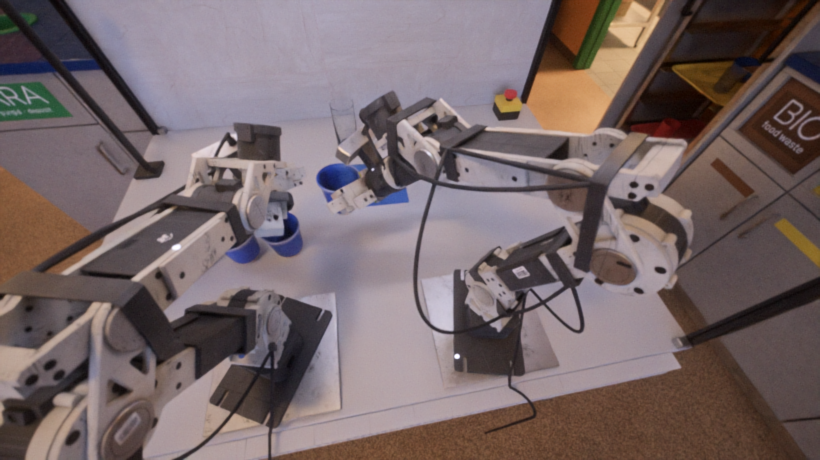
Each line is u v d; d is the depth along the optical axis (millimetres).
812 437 1010
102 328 211
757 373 1140
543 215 801
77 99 940
